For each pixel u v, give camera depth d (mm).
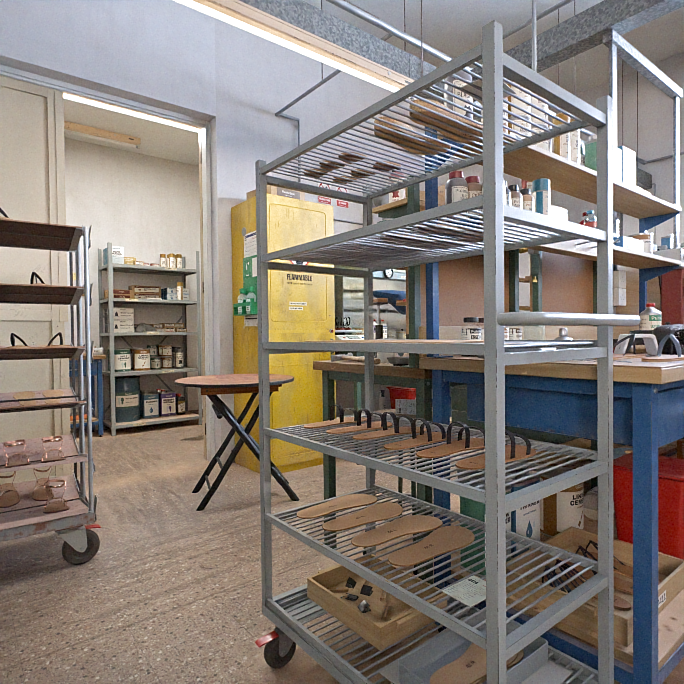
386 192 1644
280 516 1447
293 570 2017
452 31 4555
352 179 1545
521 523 1663
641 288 2630
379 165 1413
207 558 2135
